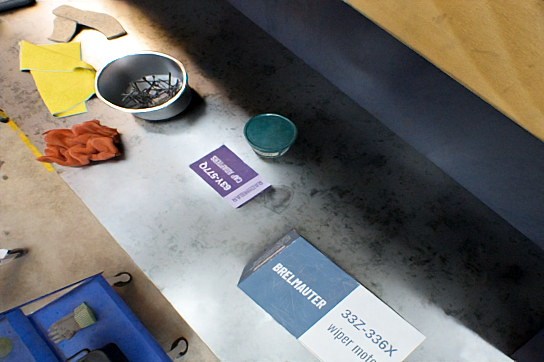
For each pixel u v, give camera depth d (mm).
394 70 338
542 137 70
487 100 74
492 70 66
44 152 398
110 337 941
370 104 436
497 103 72
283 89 470
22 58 471
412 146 441
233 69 481
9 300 1141
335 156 436
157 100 456
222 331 364
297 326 287
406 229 405
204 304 373
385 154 438
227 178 363
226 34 502
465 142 344
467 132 328
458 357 358
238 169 366
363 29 323
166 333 1113
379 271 388
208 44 495
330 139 445
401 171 431
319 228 404
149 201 412
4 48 487
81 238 1216
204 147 438
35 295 1147
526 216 368
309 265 305
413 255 394
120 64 413
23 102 457
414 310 374
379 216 410
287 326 287
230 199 355
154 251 392
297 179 425
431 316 372
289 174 427
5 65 477
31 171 1301
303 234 401
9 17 507
